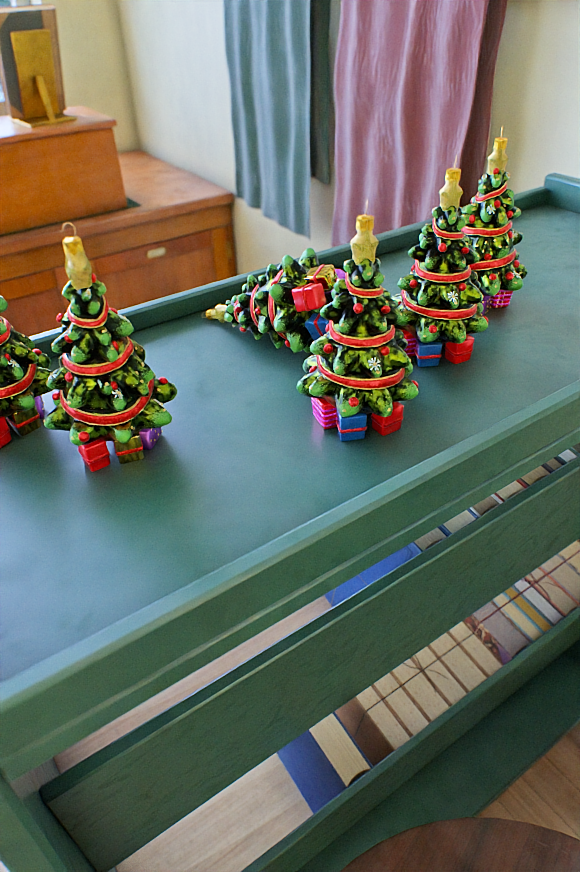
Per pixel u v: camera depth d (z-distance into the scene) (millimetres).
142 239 1822
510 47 1004
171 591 355
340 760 771
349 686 644
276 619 353
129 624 294
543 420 423
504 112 1055
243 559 324
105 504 413
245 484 425
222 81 1726
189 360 559
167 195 1875
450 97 1011
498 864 531
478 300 508
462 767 1009
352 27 1125
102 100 2196
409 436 462
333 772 762
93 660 282
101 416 411
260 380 529
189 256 1945
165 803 532
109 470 441
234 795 928
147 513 405
